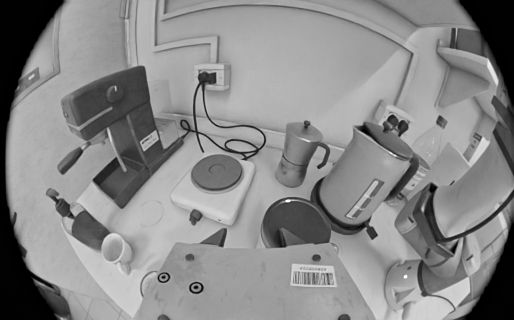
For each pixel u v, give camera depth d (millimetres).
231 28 307
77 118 111
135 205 275
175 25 303
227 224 267
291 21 268
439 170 237
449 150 200
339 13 210
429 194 134
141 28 299
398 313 115
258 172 415
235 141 520
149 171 337
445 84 185
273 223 159
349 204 253
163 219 268
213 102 480
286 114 452
